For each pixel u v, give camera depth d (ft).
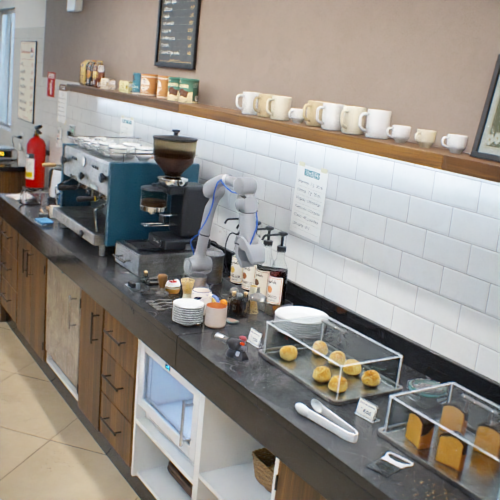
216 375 7.847
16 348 15.368
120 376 10.484
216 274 10.777
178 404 10.130
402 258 8.427
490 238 7.326
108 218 11.447
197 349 8.240
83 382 11.893
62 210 13.053
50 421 12.423
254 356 8.197
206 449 8.519
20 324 15.178
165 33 13.340
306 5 9.743
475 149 6.944
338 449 6.270
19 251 14.967
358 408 6.977
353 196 9.119
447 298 7.859
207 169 12.257
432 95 7.905
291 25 10.056
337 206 9.395
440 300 7.948
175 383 10.142
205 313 8.981
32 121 20.891
